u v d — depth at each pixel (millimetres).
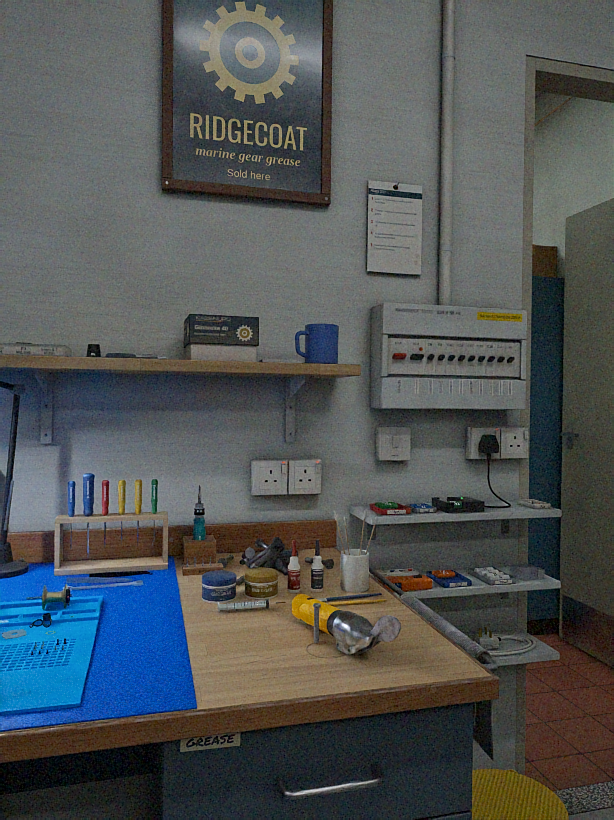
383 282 1576
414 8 1588
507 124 1662
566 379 3000
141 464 1429
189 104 1433
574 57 1712
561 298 3083
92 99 1392
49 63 1368
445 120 1585
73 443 1390
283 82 1490
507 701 1684
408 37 1585
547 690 2489
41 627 964
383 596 1153
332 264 1541
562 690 2494
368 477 1573
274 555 1284
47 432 1367
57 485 1383
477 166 1640
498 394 1568
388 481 1587
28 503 1368
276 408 1509
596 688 2513
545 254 3074
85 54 1387
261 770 769
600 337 2783
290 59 1493
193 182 1430
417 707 790
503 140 1659
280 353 1510
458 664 859
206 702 744
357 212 1556
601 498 2768
